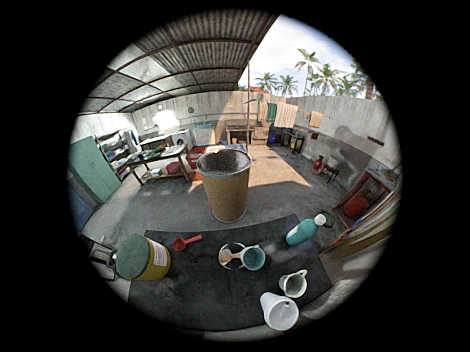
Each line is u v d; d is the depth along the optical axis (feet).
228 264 0.945
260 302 0.513
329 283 0.474
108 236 2.297
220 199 3.010
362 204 2.371
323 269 0.661
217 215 4.014
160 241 1.095
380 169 1.995
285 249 1.045
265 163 8.553
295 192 5.484
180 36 1.306
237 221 4.181
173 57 2.476
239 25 1.188
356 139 3.713
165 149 6.020
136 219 3.697
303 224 0.868
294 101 9.243
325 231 3.126
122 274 0.309
